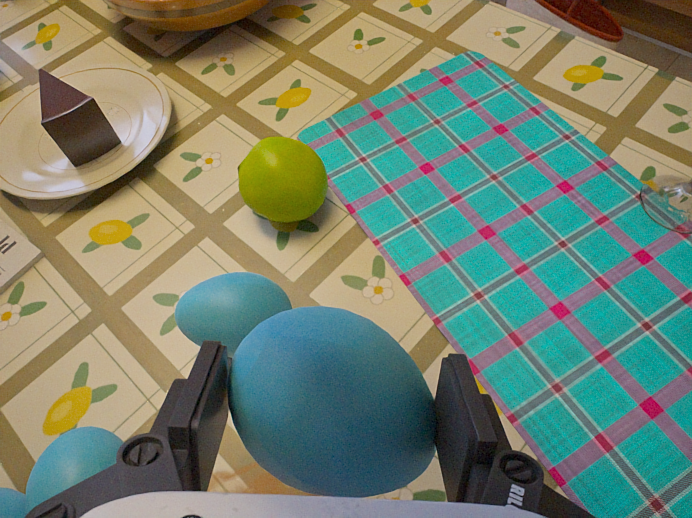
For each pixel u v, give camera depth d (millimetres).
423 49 538
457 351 357
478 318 369
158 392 360
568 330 358
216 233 432
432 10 569
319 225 426
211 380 146
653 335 352
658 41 1605
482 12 560
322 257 411
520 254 394
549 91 490
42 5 639
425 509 97
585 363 345
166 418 140
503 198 423
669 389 332
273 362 149
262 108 507
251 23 587
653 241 390
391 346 163
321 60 542
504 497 118
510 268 388
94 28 603
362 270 399
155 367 372
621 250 389
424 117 480
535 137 456
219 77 537
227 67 545
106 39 590
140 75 521
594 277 378
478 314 370
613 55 507
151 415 352
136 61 563
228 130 494
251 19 588
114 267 420
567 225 404
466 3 571
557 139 452
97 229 442
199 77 540
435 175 442
